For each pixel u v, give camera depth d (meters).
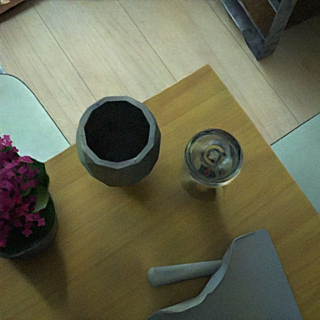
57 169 1.027
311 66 1.915
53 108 1.852
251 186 1.028
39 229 0.843
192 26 1.942
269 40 1.780
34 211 0.837
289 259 0.996
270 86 1.892
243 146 1.047
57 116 1.845
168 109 1.062
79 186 1.020
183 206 1.016
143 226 1.004
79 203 1.012
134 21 1.941
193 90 1.073
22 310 0.961
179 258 0.992
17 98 1.362
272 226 1.010
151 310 0.967
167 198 1.018
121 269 0.984
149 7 1.957
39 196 0.853
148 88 1.878
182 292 0.977
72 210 1.008
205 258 0.993
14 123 1.348
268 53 1.887
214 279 0.950
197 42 1.926
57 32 1.923
